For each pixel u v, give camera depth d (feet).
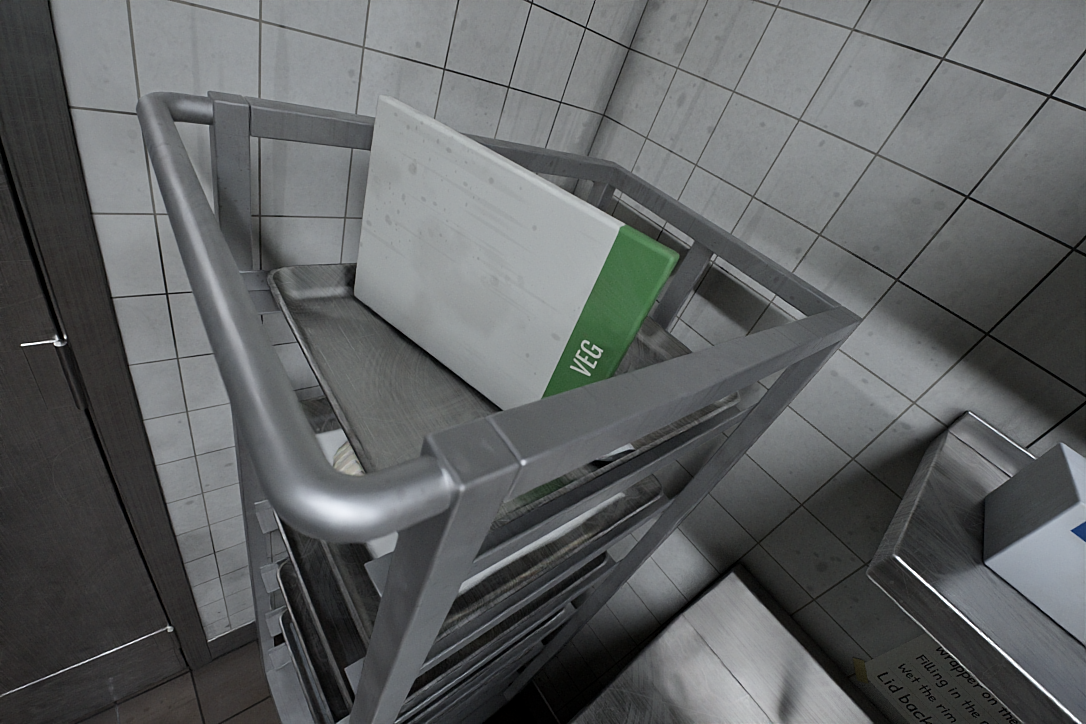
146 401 1.900
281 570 2.428
